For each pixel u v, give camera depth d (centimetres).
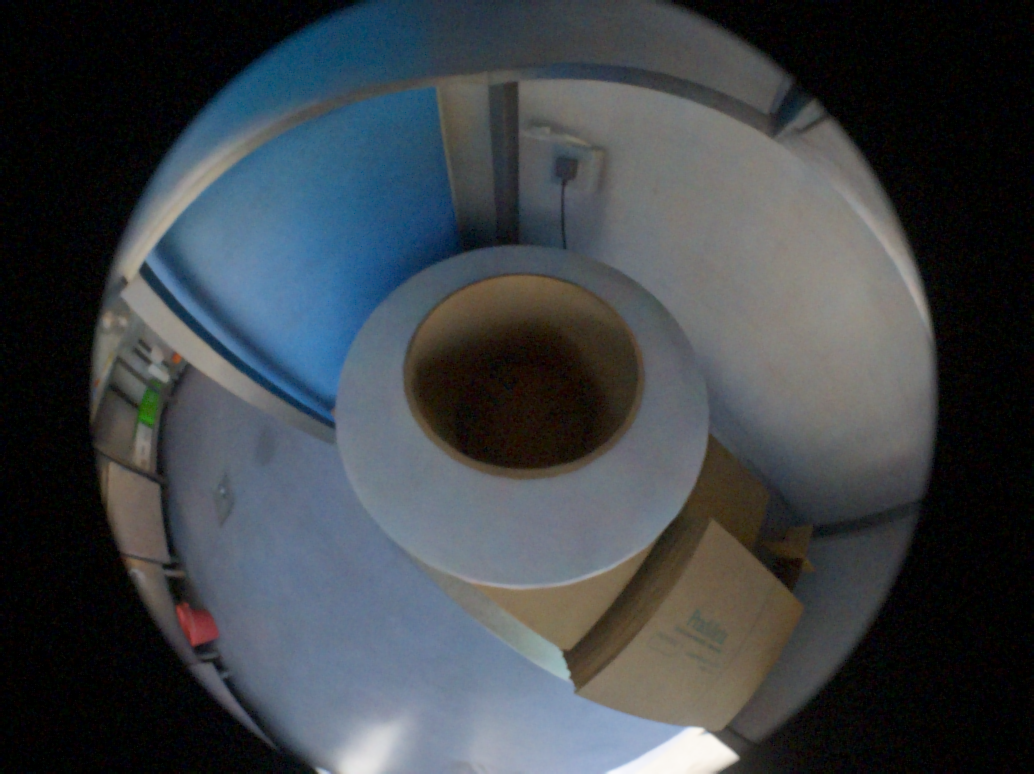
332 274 32.1
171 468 48.0
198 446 58.9
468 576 12.5
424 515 14.2
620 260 42.1
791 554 23.2
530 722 26.0
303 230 22.7
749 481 36.4
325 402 47.2
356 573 47.3
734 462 39.5
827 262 10.7
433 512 14.3
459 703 29.7
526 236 54.1
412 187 31.8
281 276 24.2
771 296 22.8
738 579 19.0
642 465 15.4
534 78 13.3
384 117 17.4
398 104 16.7
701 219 24.4
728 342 35.2
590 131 23.8
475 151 39.8
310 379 40.5
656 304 22.8
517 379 37.7
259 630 27.3
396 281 44.6
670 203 26.2
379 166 24.3
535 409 35.4
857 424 13.9
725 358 37.8
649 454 15.8
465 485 15.2
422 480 15.3
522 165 37.5
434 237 44.0
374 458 15.9
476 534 13.7
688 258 31.2
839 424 18.5
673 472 15.1
